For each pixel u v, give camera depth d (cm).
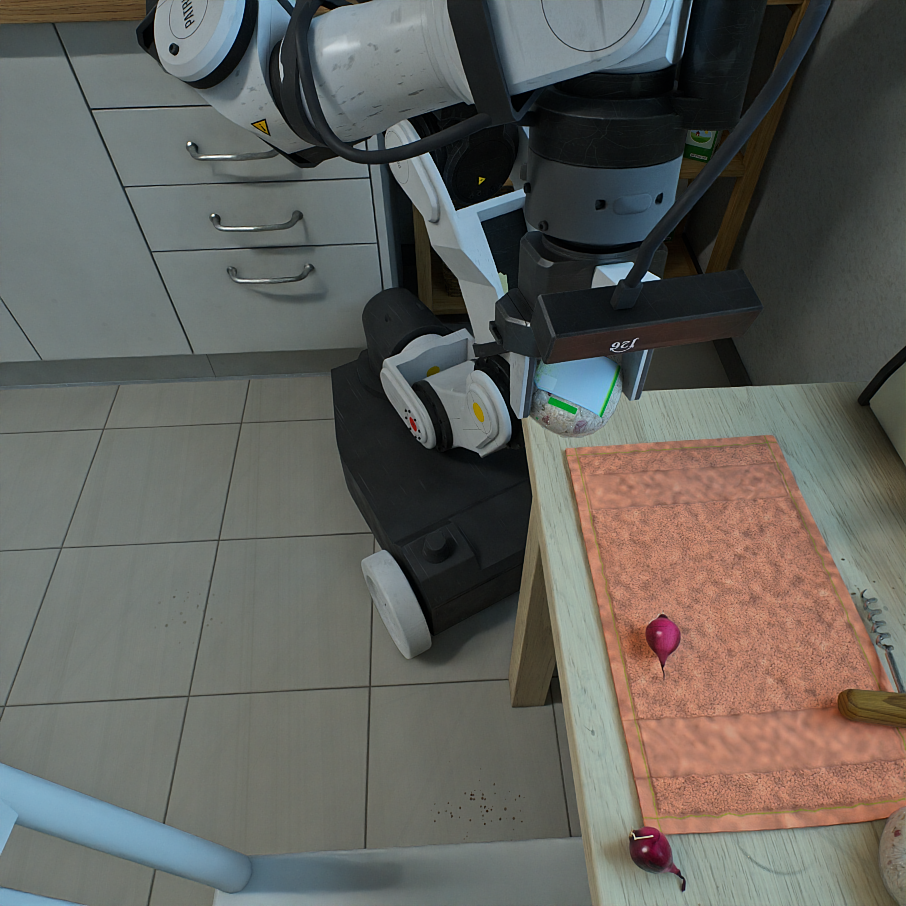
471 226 84.8
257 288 146.5
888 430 65.5
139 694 126.2
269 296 148.3
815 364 136.1
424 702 124.6
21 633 134.0
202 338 156.7
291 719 123.0
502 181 90.9
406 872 69.0
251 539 146.6
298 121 43.0
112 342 156.3
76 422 167.9
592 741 49.4
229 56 42.1
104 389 174.8
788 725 49.5
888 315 113.7
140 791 116.0
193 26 42.1
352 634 132.9
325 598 137.7
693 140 147.6
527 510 127.3
